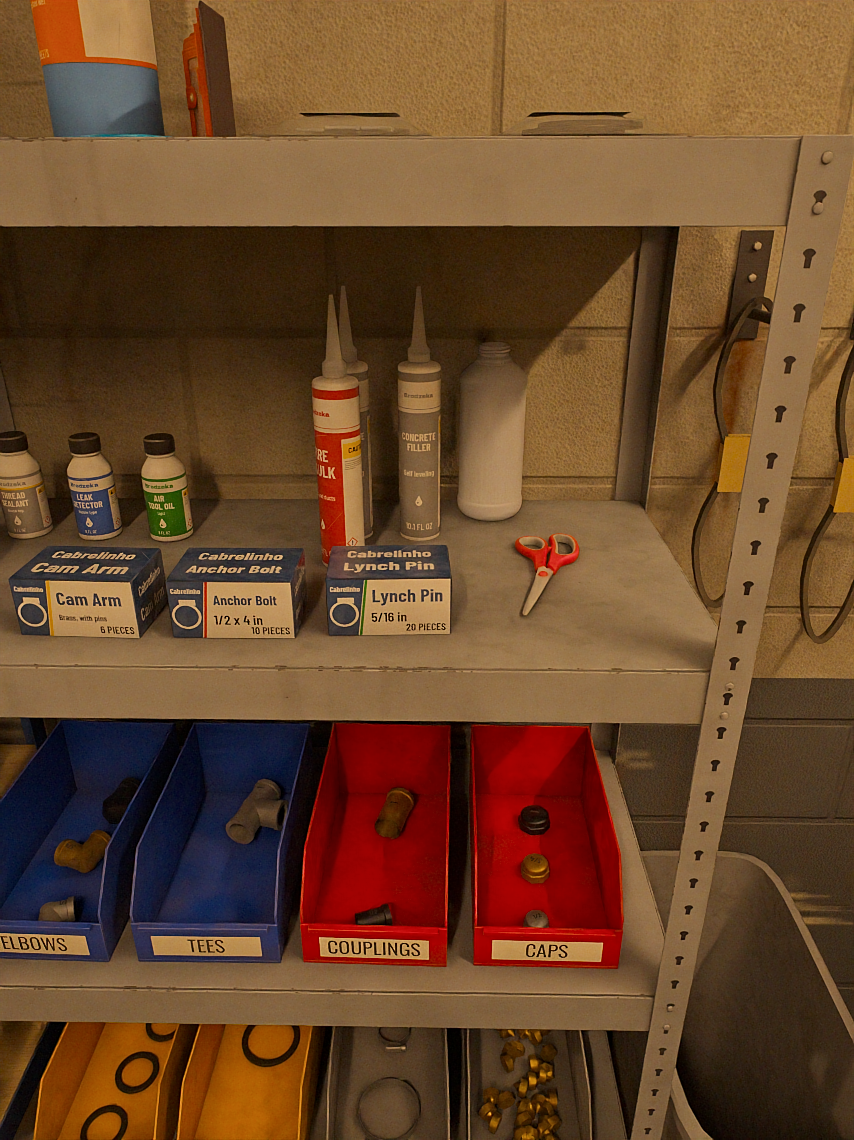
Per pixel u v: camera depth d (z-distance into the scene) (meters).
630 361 1.075
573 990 0.936
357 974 0.955
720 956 1.485
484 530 1.052
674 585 0.906
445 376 1.094
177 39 0.937
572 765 1.205
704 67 0.939
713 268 1.030
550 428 1.121
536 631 0.812
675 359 1.079
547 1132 1.185
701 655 0.770
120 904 1.000
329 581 0.779
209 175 0.579
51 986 0.943
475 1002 0.937
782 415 0.641
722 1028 1.528
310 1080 1.210
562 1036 1.341
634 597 0.880
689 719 0.767
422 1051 1.318
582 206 0.583
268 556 0.826
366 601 0.789
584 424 1.118
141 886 0.972
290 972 0.958
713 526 1.178
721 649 0.731
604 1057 1.313
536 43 0.932
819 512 1.166
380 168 0.575
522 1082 1.246
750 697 1.300
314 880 1.022
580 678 0.750
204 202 0.586
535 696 0.759
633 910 1.039
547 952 0.952
